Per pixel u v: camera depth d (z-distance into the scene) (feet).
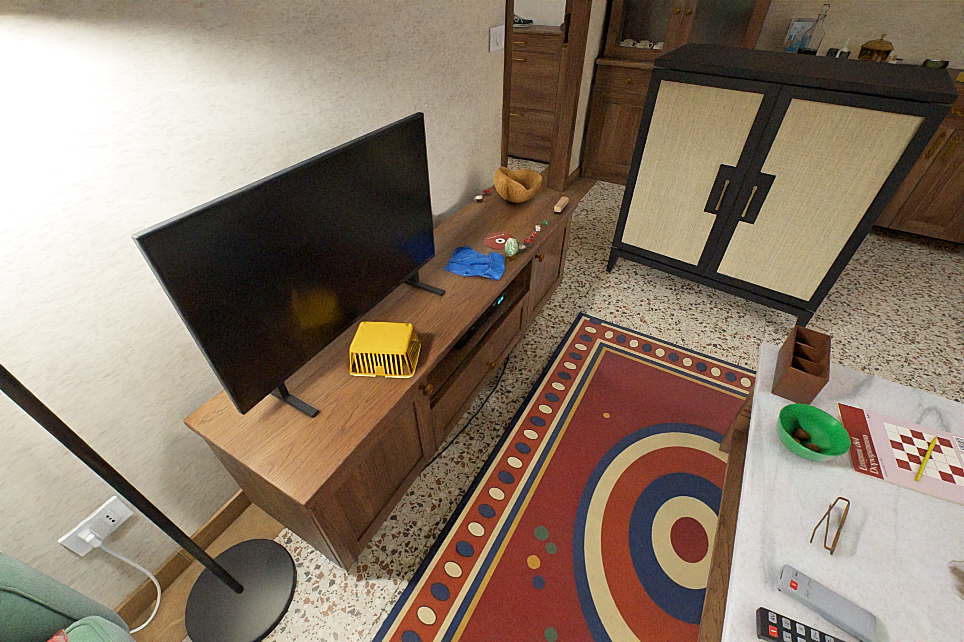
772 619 2.312
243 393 2.964
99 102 2.349
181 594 3.792
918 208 7.534
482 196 6.001
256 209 2.586
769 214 5.578
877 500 2.895
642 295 7.034
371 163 3.298
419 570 3.924
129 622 3.592
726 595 3.322
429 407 4.036
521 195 5.654
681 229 6.369
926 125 4.295
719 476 4.604
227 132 3.005
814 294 5.762
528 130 10.864
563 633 3.553
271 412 3.281
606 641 3.509
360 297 3.724
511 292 5.430
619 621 3.614
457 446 4.923
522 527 4.213
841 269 5.419
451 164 5.603
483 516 4.297
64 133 2.267
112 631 2.480
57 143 2.256
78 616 2.663
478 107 5.707
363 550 4.073
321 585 3.848
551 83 9.925
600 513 4.312
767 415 3.433
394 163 3.527
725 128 5.352
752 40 7.635
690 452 4.826
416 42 4.311
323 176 2.941
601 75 9.003
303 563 3.987
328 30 3.418
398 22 4.019
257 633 3.512
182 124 2.743
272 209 2.682
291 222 2.839
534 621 3.619
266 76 3.111
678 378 5.656
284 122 3.357
